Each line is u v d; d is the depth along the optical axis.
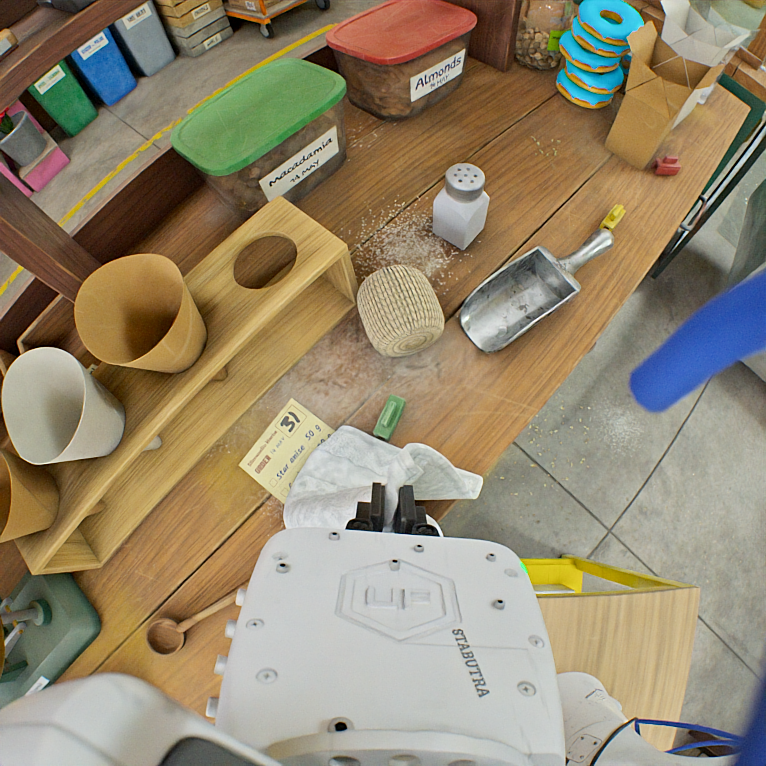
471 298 0.434
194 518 0.422
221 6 1.809
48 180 1.811
